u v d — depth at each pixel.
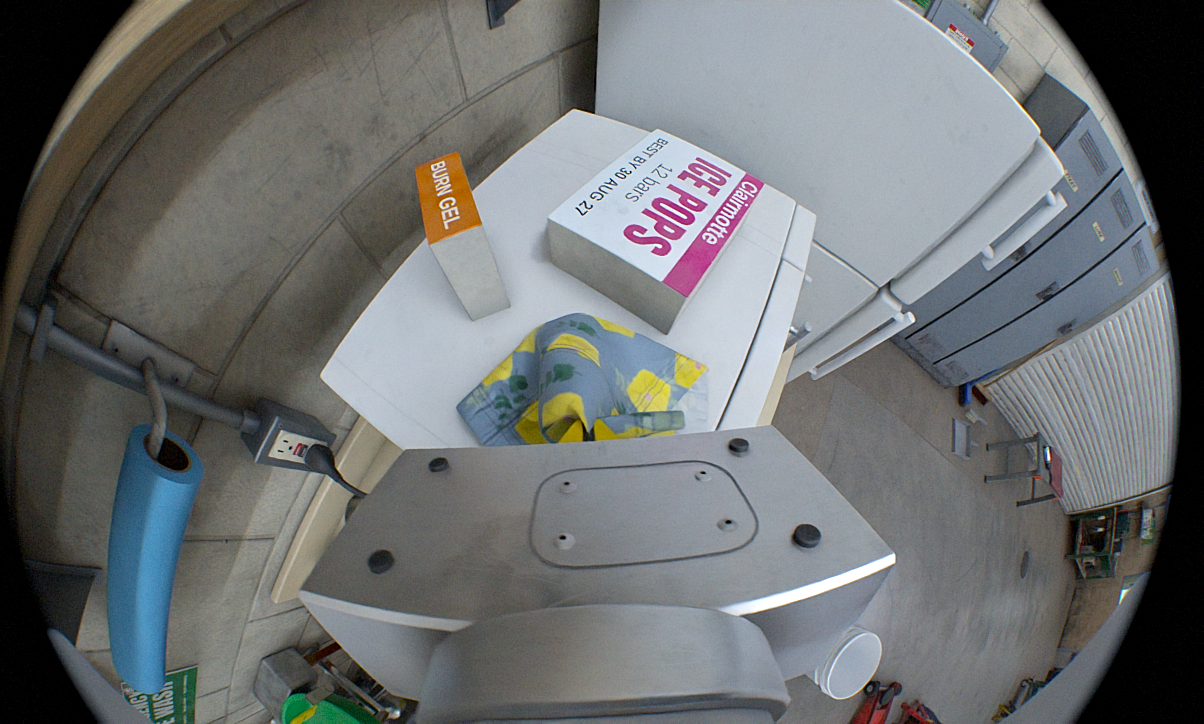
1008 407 1.401
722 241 0.233
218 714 0.179
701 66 0.294
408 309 0.278
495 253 0.296
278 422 0.253
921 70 0.136
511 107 0.376
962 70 0.098
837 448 1.413
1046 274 0.531
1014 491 1.282
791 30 0.195
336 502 0.434
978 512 1.264
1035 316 0.693
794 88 0.257
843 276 0.444
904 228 0.307
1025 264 0.615
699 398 0.257
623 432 0.169
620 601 0.052
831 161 0.309
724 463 0.088
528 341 0.249
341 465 0.417
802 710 0.997
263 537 0.317
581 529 0.069
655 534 0.066
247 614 0.294
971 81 0.099
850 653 0.949
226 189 0.139
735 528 0.065
